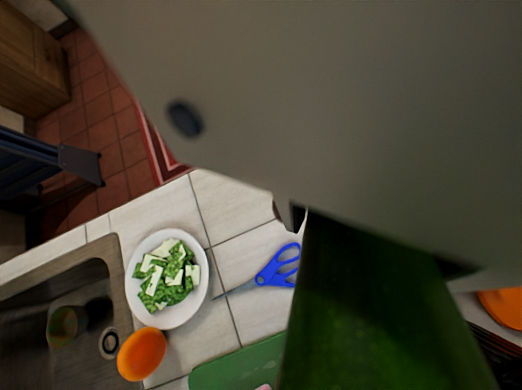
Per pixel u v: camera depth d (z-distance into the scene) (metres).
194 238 0.369
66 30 2.076
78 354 0.574
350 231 0.053
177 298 0.354
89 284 0.618
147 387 0.345
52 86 1.660
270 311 0.333
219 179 0.412
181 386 0.334
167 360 0.349
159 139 1.489
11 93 1.589
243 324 0.337
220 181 0.410
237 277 0.357
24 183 1.275
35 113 1.792
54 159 1.238
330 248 0.053
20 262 0.469
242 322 0.338
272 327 0.327
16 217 1.439
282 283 0.330
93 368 0.555
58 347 0.530
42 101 1.726
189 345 0.347
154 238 0.391
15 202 1.436
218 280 0.363
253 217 0.378
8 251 1.325
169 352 0.351
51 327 0.558
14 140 1.085
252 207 0.383
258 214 0.377
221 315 0.348
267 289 0.342
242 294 0.349
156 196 0.434
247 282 0.343
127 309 0.382
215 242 0.381
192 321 0.355
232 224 0.383
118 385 0.530
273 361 0.306
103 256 0.423
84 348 0.575
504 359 0.182
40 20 1.949
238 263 0.363
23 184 1.279
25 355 0.547
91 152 1.517
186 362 0.341
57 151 1.279
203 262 0.358
